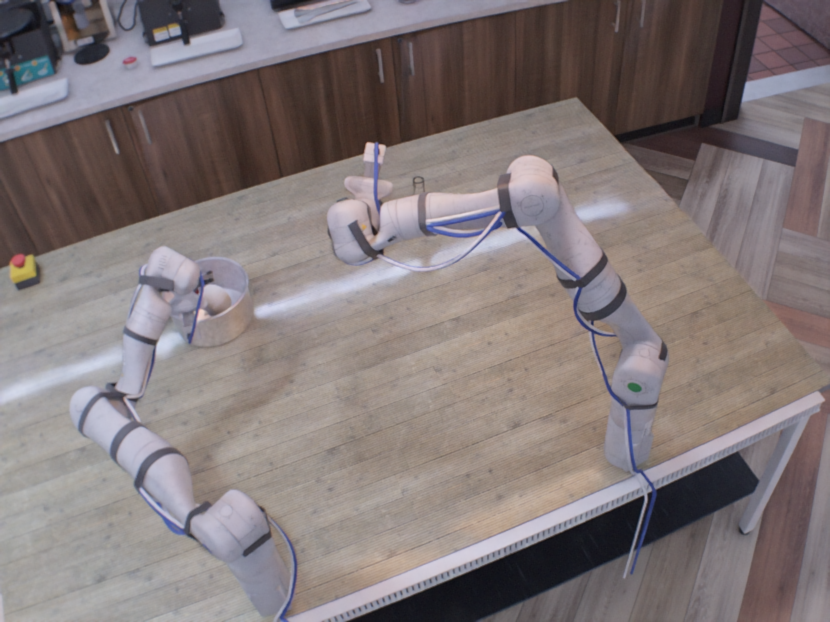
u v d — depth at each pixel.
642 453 1.687
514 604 2.060
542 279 2.086
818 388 1.856
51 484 1.650
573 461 1.724
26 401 1.799
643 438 1.638
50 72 2.625
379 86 2.973
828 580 2.329
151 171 2.799
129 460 1.357
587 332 1.967
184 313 1.693
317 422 1.782
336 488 1.671
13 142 2.476
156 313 1.497
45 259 2.129
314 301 2.028
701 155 3.726
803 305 3.093
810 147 3.795
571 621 2.257
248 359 1.899
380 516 1.630
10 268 2.030
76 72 2.644
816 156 3.747
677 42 3.412
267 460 1.713
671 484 2.304
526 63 3.176
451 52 2.998
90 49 2.736
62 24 2.776
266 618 1.473
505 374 1.880
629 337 1.527
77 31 2.838
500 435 1.767
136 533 1.582
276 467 1.702
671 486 2.299
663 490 2.291
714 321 1.995
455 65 3.047
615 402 1.568
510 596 2.074
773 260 3.260
